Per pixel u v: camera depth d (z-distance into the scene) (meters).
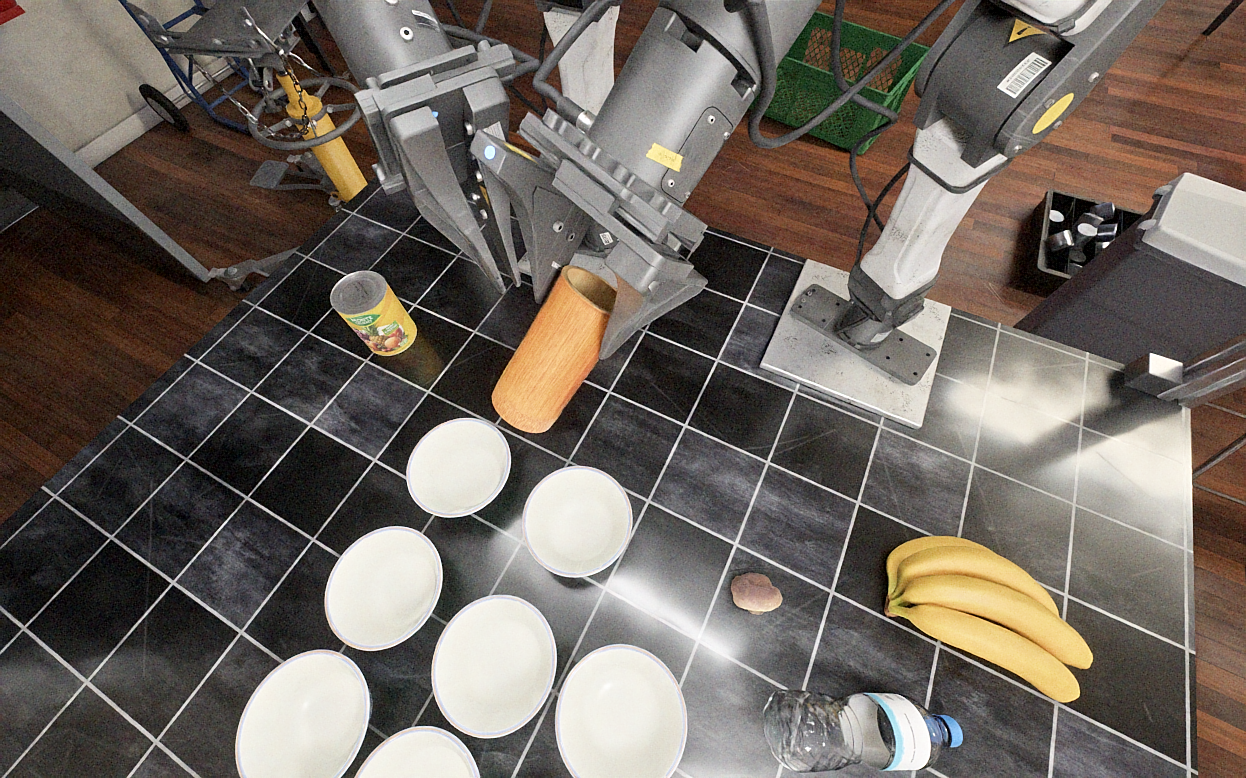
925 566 0.497
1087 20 0.273
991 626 0.443
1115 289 1.116
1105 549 0.553
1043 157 1.966
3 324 1.727
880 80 2.243
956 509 0.579
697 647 0.519
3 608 0.559
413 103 0.219
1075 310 1.210
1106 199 1.846
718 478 0.605
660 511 0.588
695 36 0.190
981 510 0.577
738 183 1.950
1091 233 1.598
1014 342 0.684
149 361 1.633
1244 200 1.015
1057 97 0.304
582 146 0.194
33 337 1.696
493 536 0.581
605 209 0.188
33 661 0.533
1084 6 0.262
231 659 0.528
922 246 0.462
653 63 0.190
